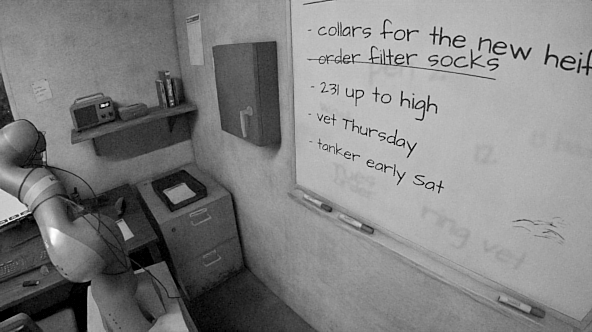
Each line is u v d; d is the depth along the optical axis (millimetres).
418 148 656
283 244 1392
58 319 969
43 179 609
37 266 934
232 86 1071
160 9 1517
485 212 555
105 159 1566
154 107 1676
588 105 327
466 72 504
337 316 1225
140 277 822
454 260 653
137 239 1191
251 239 1698
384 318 965
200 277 1625
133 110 1422
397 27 590
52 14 1086
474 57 479
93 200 1447
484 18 434
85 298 1434
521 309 481
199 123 1752
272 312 1592
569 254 404
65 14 1138
